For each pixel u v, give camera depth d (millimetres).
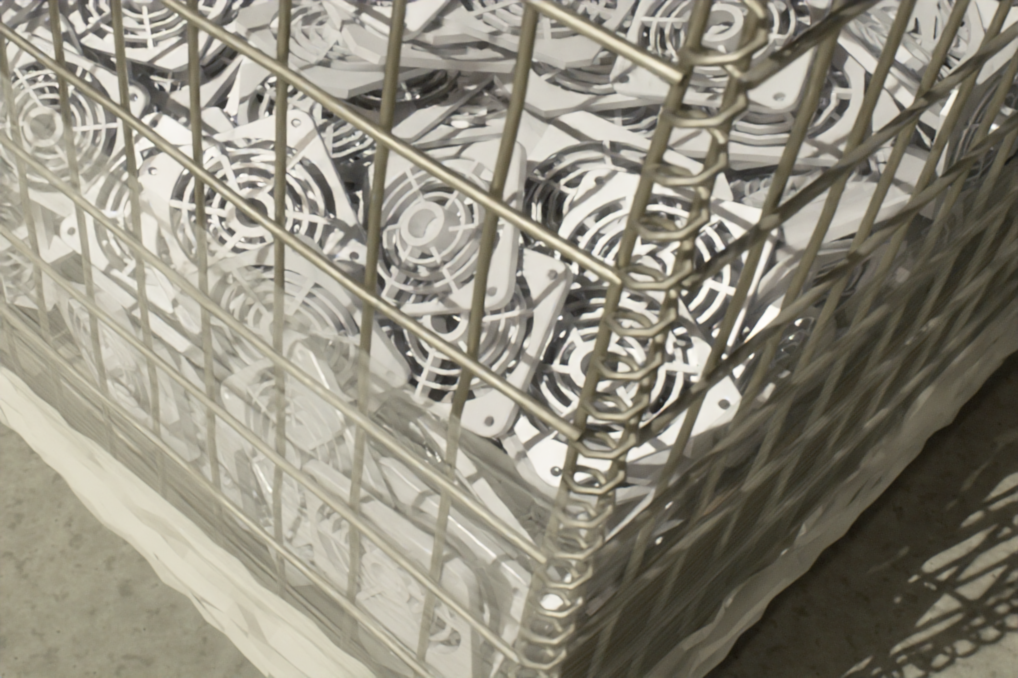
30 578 975
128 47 947
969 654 941
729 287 740
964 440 1078
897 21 459
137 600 963
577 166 816
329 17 883
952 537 1011
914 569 990
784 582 825
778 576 817
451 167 796
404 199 806
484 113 886
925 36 881
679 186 398
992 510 1029
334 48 866
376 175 516
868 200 756
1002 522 1022
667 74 384
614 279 440
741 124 810
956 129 762
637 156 822
